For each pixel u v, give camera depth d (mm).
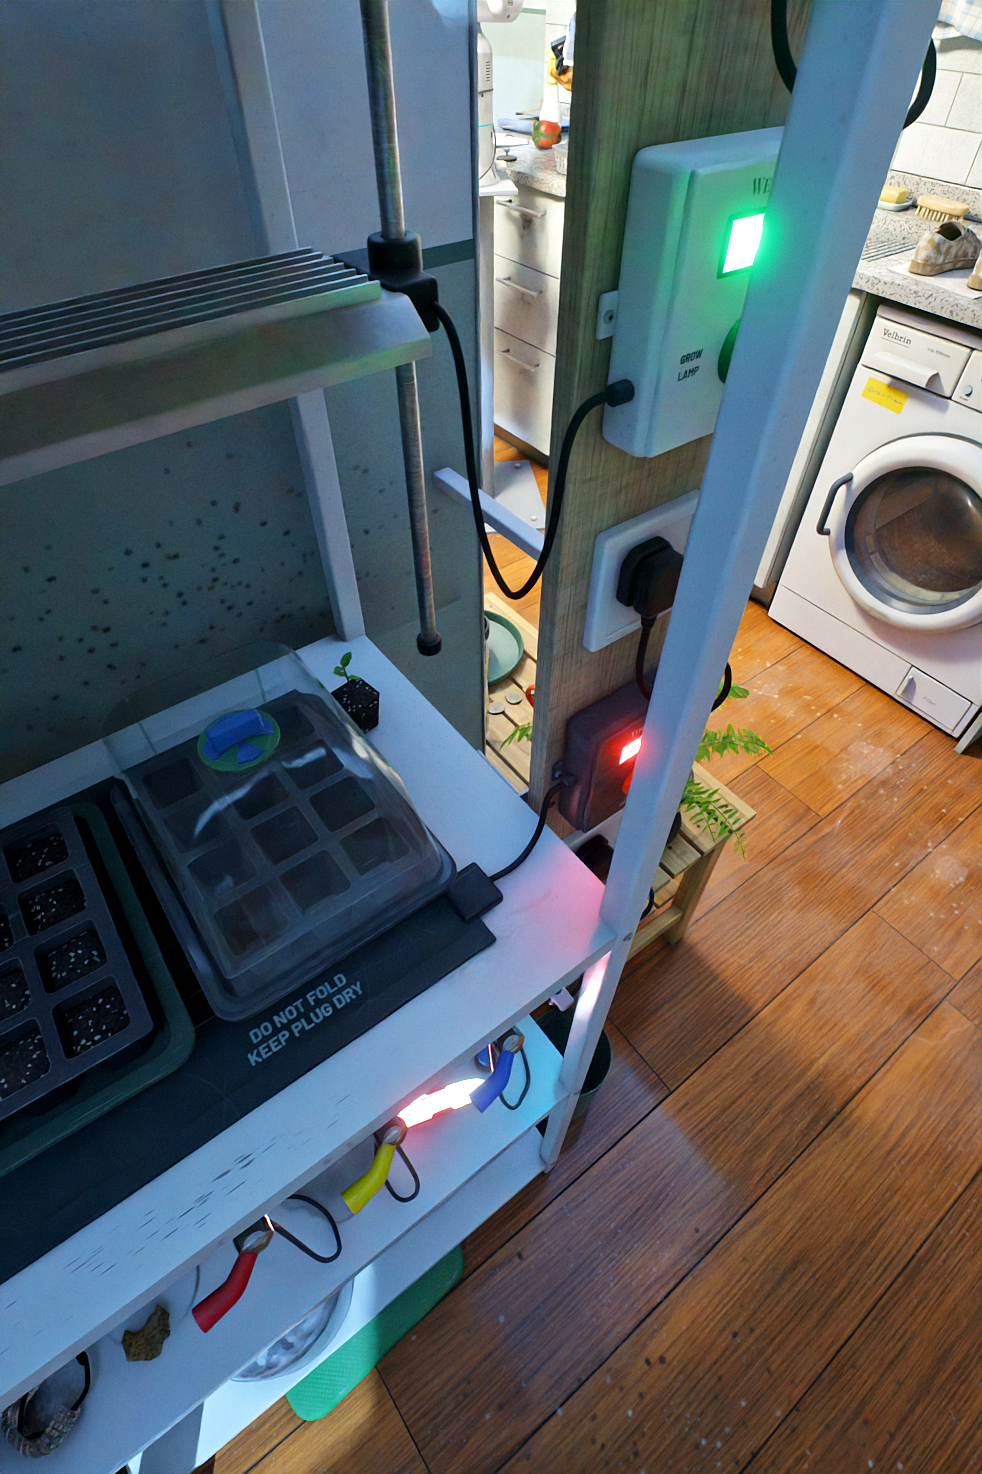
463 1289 1072
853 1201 1143
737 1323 1042
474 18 463
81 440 238
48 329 262
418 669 845
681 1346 1026
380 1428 968
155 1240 375
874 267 1437
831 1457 945
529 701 1197
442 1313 1053
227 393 258
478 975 471
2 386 232
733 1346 1025
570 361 314
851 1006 1352
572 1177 1170
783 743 1783
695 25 247
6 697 560
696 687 306
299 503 614
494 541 2359
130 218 423
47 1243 370
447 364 617
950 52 1574
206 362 257
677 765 351
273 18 405
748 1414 975
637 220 272
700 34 251
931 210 1676
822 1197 1147
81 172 397
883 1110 1232
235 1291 393
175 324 261
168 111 403
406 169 500
